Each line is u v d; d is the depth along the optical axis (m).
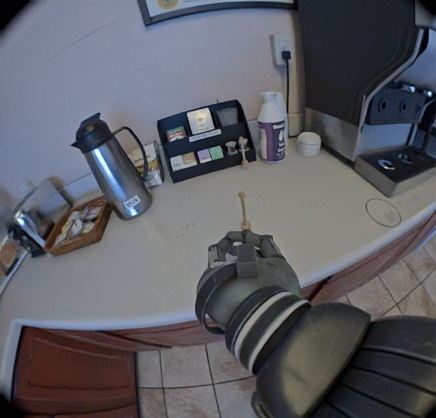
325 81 0.400
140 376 0.758
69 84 0.370
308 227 0.340
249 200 0.436
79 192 0.642
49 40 0.229
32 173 0.514
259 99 0.587
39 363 0.261
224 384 0.704
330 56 0.326
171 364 0.821
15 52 0.182
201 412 0.583
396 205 0.318
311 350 0.058
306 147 0.531
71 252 0.423
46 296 0.309
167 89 0.498
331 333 0.061
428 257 0.847
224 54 0.451
